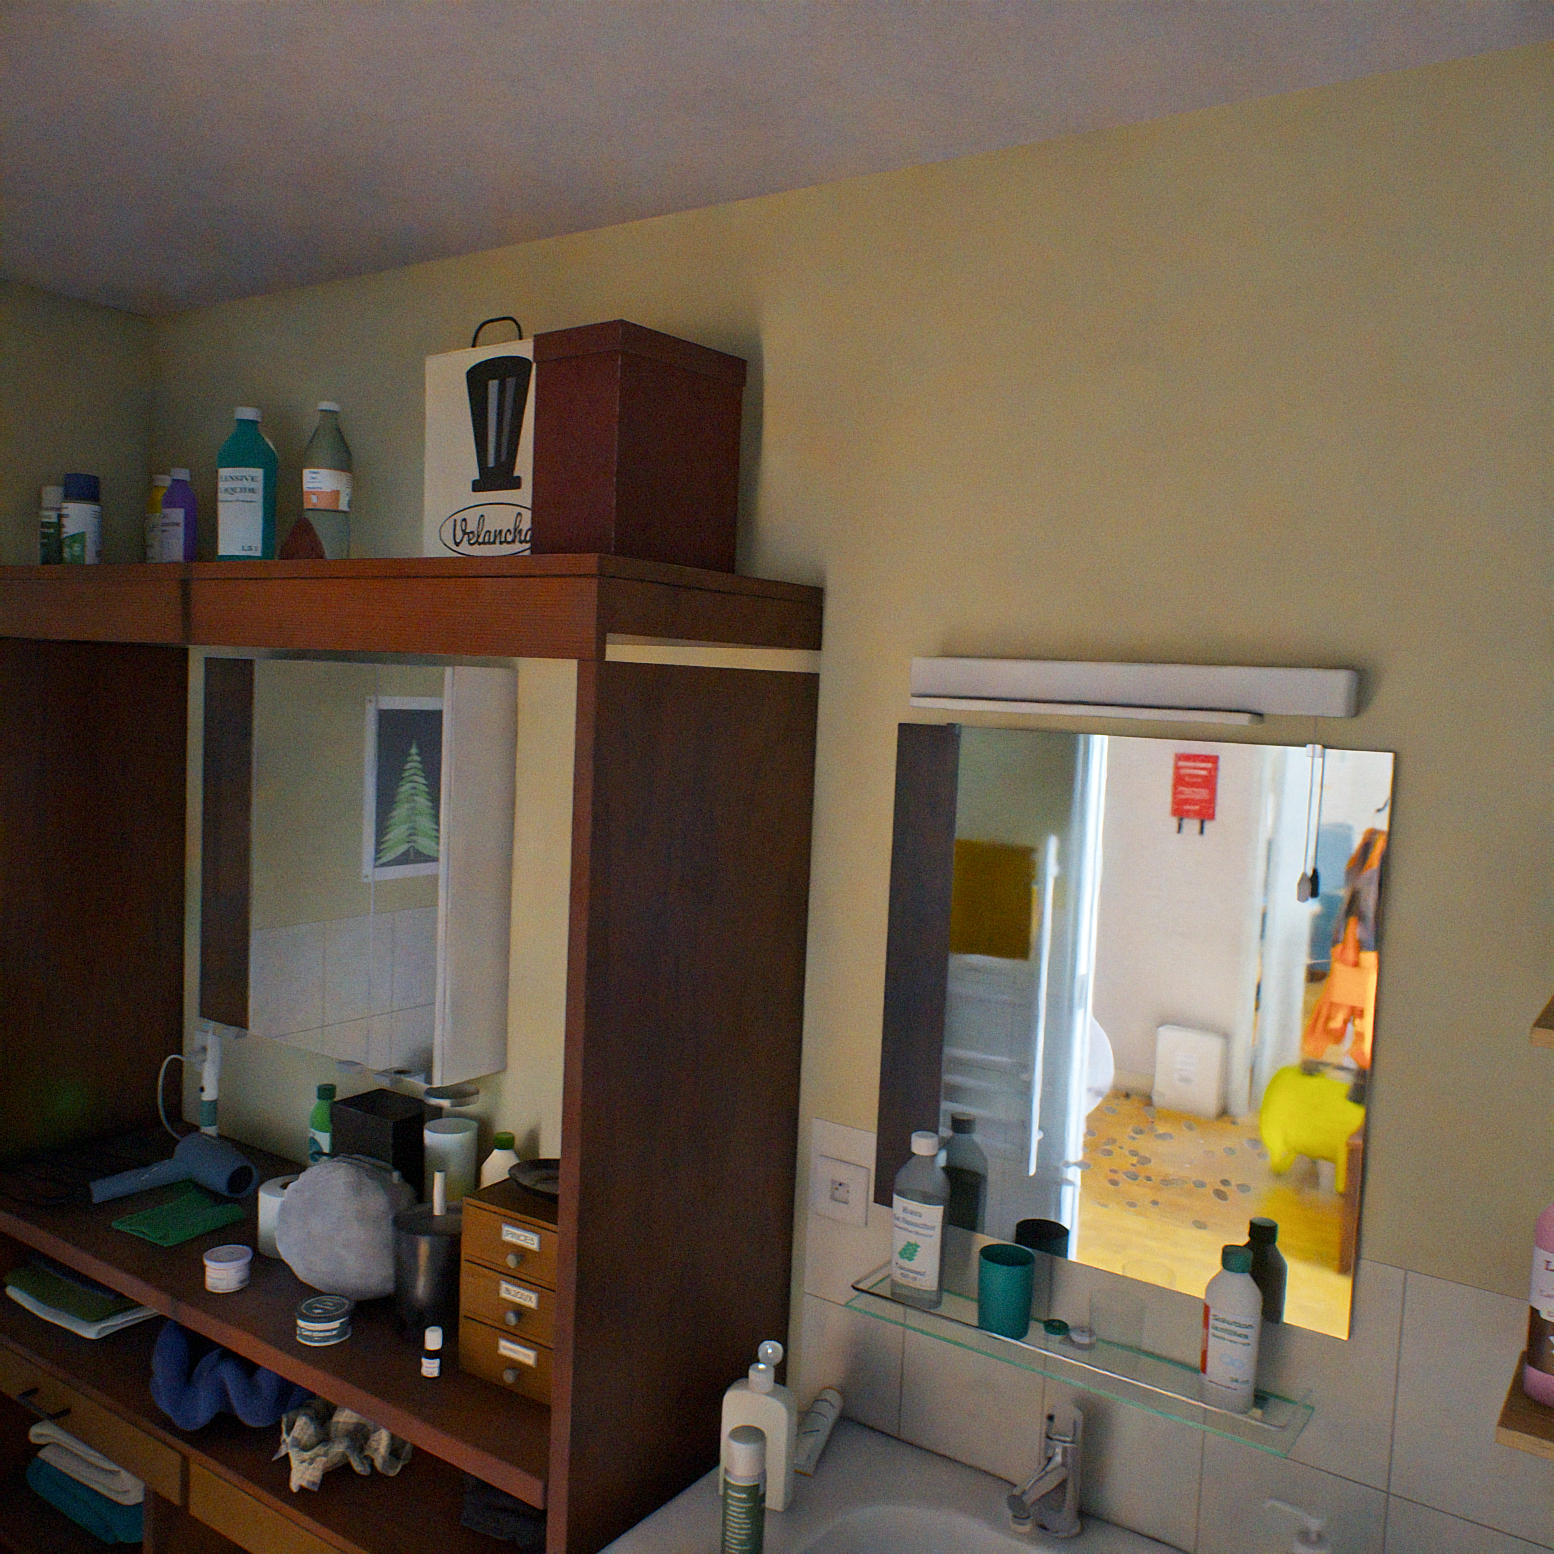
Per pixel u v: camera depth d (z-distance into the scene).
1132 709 1.542
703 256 1.963
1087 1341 1.636
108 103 1.684
